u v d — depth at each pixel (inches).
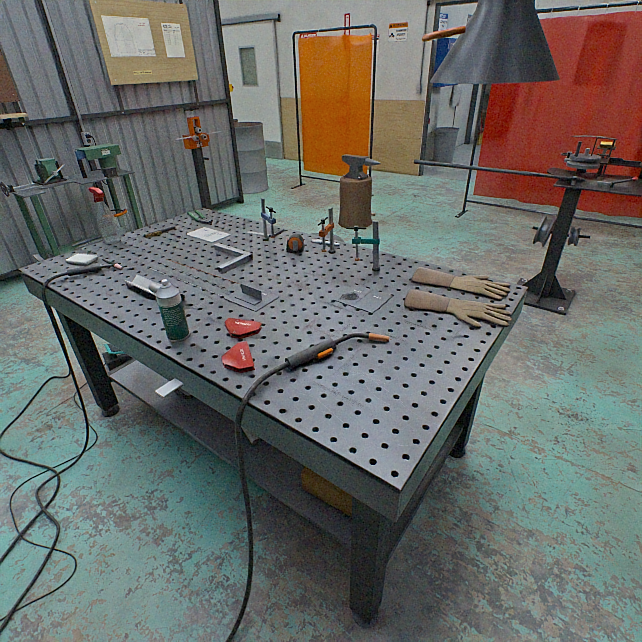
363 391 39.99
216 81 181.82
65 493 69.49
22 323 117.19
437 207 197.20
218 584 56.56
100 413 85.47
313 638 50.92
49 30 126.85
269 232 78.72
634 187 96.03
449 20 245.74
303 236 76.35
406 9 215.17
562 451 73.78
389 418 36.87
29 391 92.05
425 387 40.21
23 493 69.74
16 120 128.08
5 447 78.45
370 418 36.94
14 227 136.99
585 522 62.48
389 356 44.60
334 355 45.05
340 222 178.84
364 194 169.12
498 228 170.61
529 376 91.30
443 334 47.85
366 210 173.56
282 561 58.92
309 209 200.59
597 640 49.88
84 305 56.36
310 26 250.84
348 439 34.96
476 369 43.26
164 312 45.94
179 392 76.27
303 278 61.42
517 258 144.75
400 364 43.37
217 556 59.79
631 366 93.16
